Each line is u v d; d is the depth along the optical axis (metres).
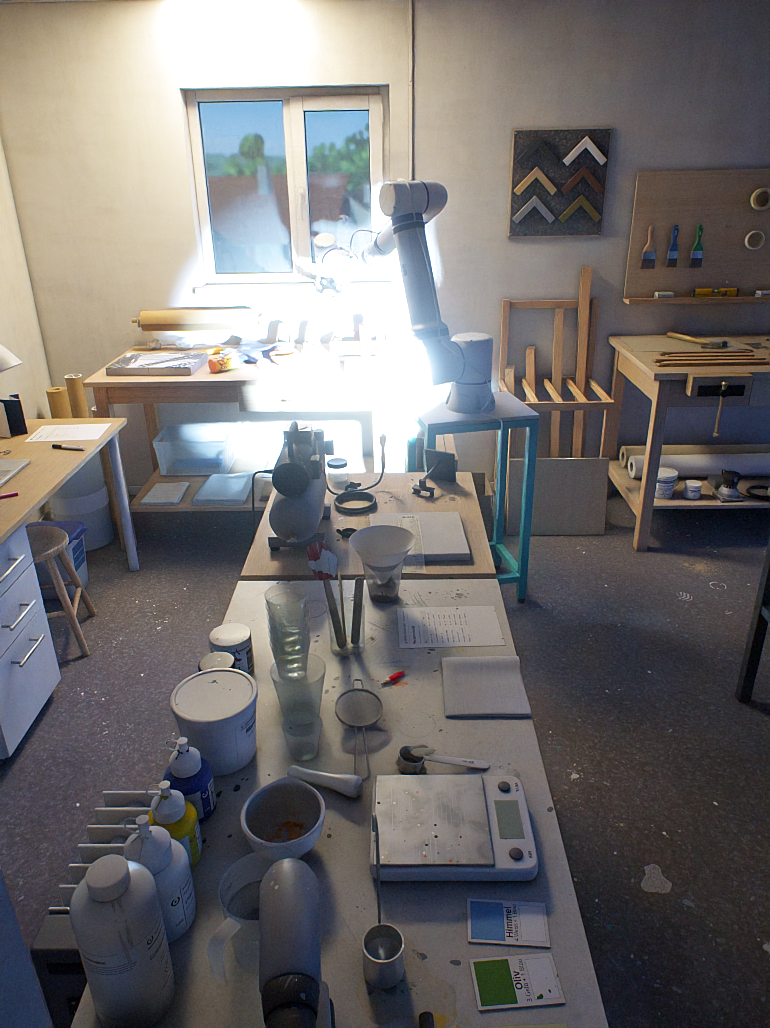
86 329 4.062
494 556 3.542
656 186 3.703
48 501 3.760
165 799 0.996
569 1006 0.854
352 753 1.227
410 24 3.455
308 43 3.499
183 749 1.071
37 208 3.812
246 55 3.522
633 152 3.670
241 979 0.888
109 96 3.600
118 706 2.704
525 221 3.793
